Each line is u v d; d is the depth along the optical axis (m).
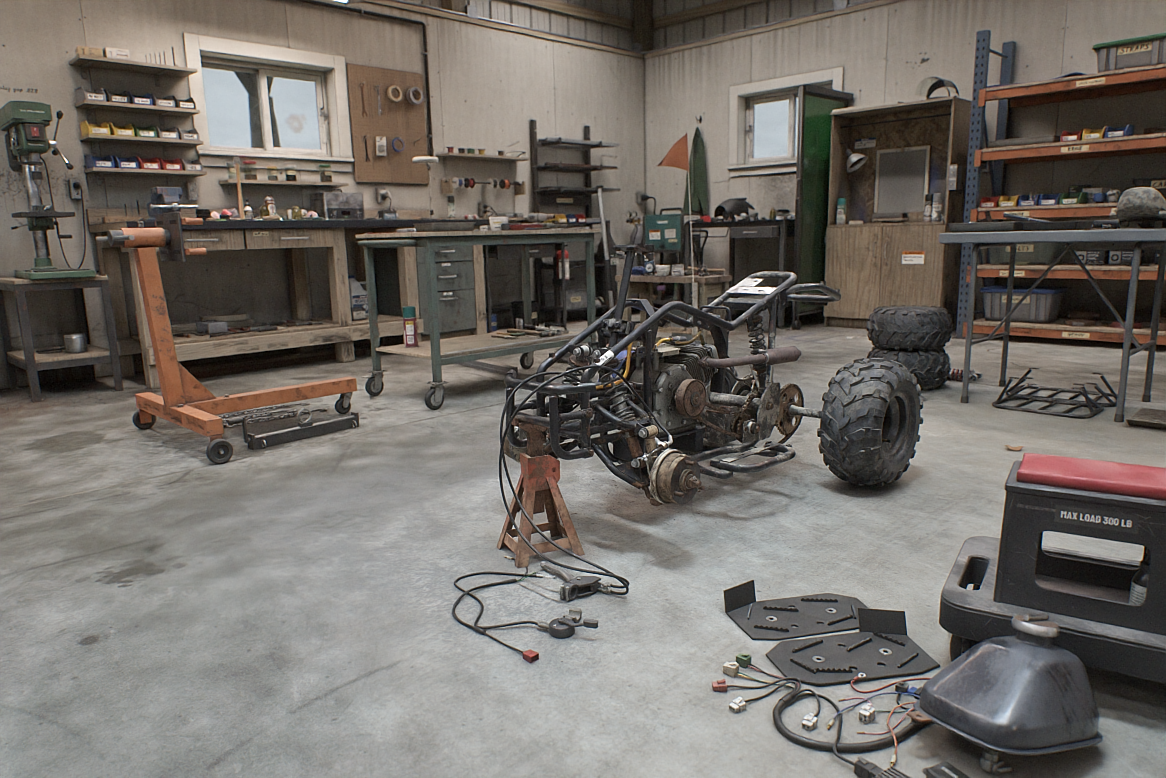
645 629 1.586
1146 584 1.269
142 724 1.314
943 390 3.821
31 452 3.091
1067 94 5.312
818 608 1.645
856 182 6.355
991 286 5.582
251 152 5.378
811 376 4.272
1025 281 5.732
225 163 5.146
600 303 7.422
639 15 7.783
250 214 5.170
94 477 2.733
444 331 5.711
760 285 2.695
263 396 3.339
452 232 3.583
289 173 5.358
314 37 5.475
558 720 1.296
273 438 3.098
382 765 1.196
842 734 1.241
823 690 1.361
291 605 1.731
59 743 1.269
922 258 5.787
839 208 6.212
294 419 3.551
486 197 6.665
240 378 4.671
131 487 2.609
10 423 3.617
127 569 1.946
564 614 1.618
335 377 4.622
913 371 3.765
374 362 4.011
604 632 1.579
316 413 3.663
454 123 6.356
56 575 1.922
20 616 1.712
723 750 1.210
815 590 1.739
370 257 3.915
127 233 2.907
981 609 1.341
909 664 1.424
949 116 5.793
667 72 7.638
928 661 1.432
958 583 1.440
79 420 3.643
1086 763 1.161
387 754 1.221
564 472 2.653
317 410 3.710
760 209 7.157
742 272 7.391
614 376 2.178
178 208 4.267
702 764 1.180
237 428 3.405
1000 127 5.617
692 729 1.263
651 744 1.229
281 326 5.105
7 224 4.392
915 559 1.888
